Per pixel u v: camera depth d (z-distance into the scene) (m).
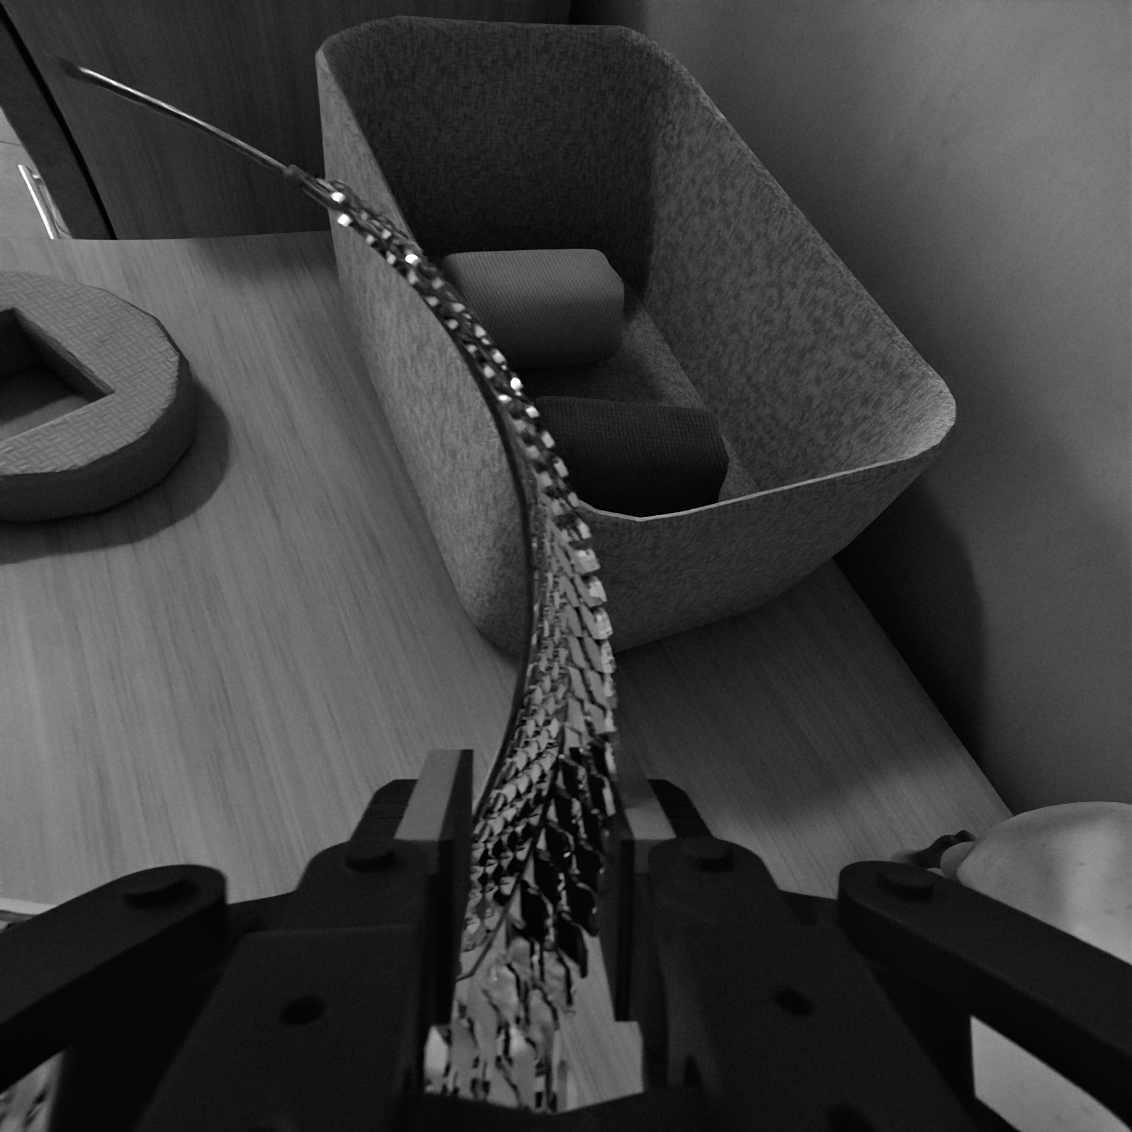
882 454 0.242
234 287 0.315
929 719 0.283
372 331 0.258
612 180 0.330
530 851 0.111
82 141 0.339
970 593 0.274
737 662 0.276
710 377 0.320
